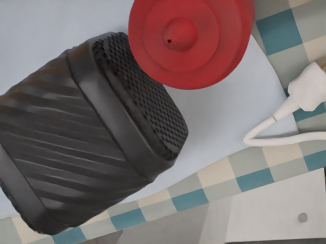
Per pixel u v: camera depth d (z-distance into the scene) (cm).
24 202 38.3
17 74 46.6
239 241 138.8
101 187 37.2
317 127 43.9
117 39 40.1
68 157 37.1
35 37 45.7
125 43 41.5
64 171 37.3
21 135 37.1
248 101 44.2
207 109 44.8
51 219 38.4
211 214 82.4
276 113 43.0
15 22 45.7
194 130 45.3
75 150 36.8
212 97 44.6
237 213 137.4
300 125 44.1
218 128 44.9
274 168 45.0
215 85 44.4
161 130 37.7
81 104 36.2
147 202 47.2
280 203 135.3
